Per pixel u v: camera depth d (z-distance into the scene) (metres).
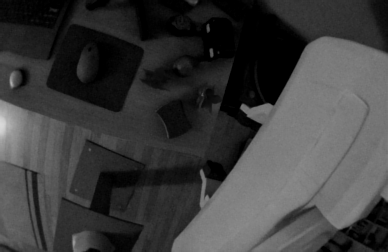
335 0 0.357
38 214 0.938
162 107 0.439
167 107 0.442
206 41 0.455
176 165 1.299
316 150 0.062
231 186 0.101
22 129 0.867
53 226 0.994
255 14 0.621
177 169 1.306
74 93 0.379
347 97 0.055
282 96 0.090
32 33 0.301
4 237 0.776
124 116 0.434
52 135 0.962
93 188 1.089
